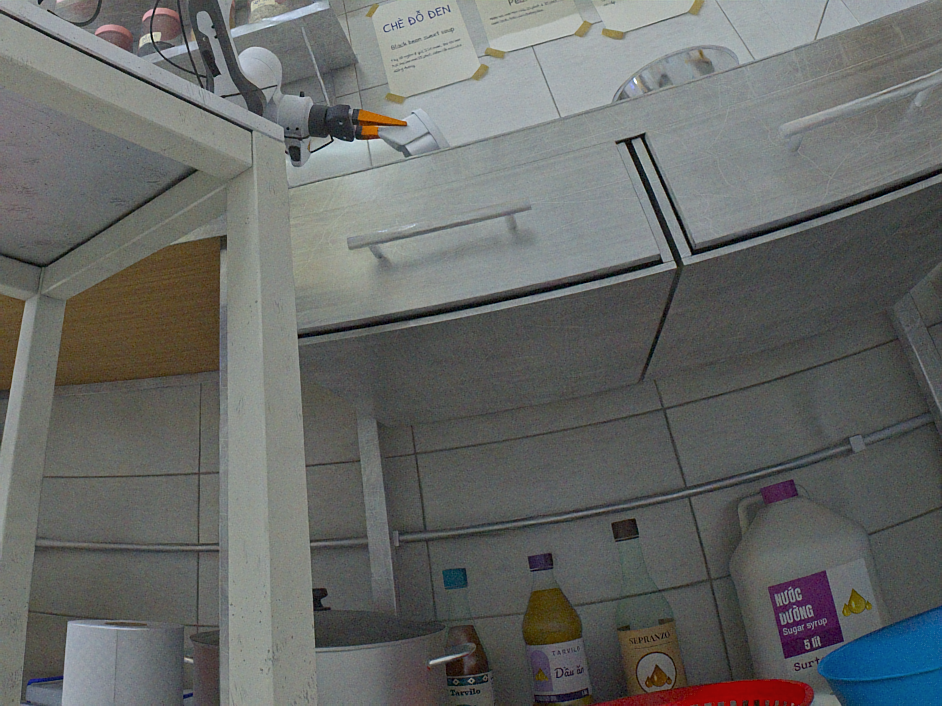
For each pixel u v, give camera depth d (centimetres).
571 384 79.7
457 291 55.5
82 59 41.9
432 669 54.5
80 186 55.4
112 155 51.8
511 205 54.2
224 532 52.4
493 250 56.5
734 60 67.1
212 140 45.7
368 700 49.9
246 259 42.8
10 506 51.6
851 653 42.7
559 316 57.0
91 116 42.3
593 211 54.7
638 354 70.8
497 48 142.5
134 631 53.1
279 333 39.5
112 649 51.7
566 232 54.6
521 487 88.4
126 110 42.0
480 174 63.0
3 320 99.4
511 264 55.0
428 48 150.6
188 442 114.3
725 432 80.4
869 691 32.2
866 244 51.3
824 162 47.7
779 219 47.0
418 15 158.2
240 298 41.4
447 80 142.8
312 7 140.4
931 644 39.3
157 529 105.4
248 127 49.1
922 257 57.3
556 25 139.5
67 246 64.4
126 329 101.4
